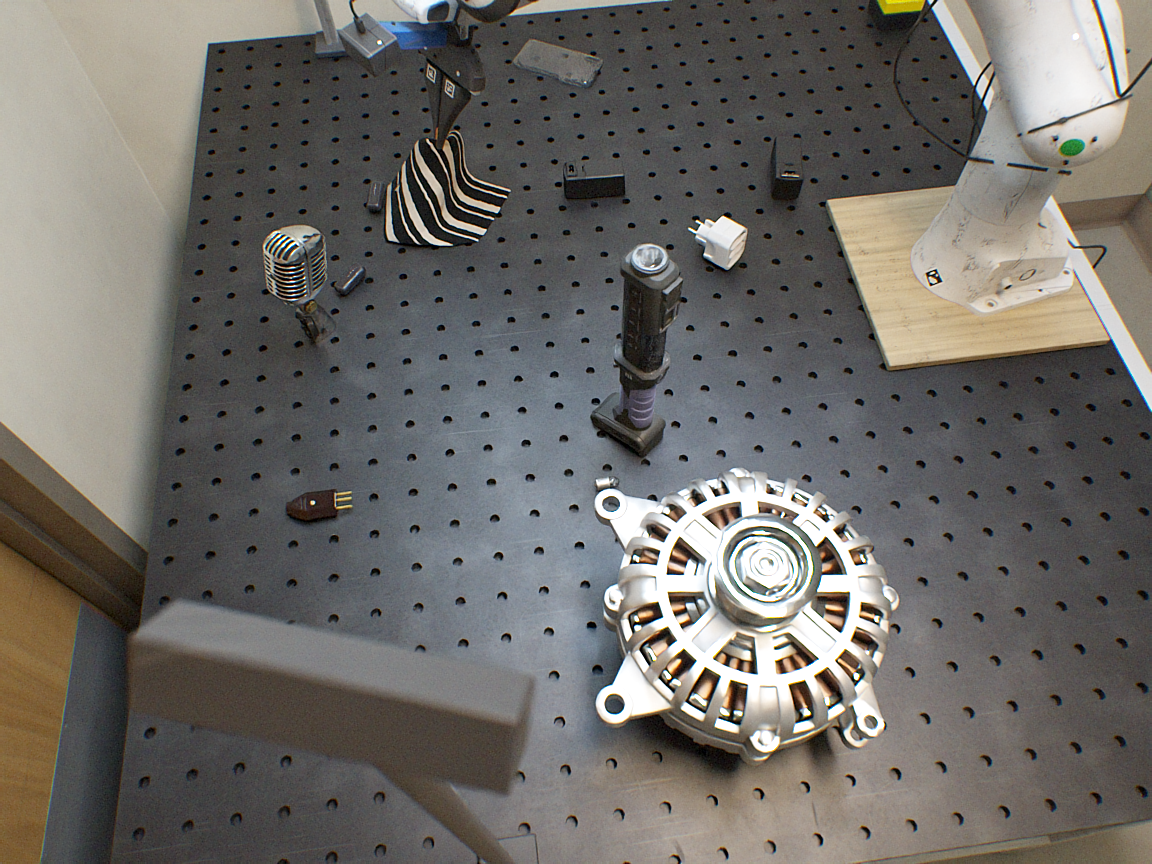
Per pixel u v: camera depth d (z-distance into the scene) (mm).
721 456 1166
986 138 1098
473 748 264
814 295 1285
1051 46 917
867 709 841
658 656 831
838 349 1237
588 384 1212
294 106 1503
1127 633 1029
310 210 1382
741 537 834
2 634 1361
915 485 1128
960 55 1555
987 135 1097
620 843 923
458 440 1169
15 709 1370
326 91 1522
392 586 1068
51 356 1407
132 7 1558
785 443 1161
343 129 1473
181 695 276
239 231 1361
